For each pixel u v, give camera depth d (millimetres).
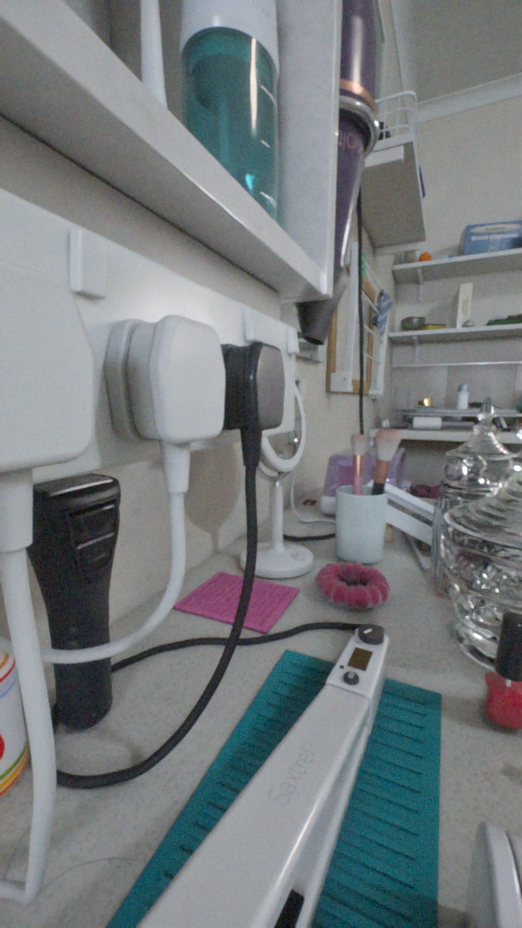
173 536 151
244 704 286
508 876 122
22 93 100
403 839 195
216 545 573
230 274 221
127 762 240
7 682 216
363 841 194
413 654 342
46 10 89
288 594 440
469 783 227
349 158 320
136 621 393
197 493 517
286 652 340
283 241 217
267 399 190
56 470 117
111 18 324
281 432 278
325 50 262
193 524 514
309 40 265
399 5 1382
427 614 406
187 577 490
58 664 248
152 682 308
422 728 261
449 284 1976
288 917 153
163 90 168
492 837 136
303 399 683
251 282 244
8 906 172
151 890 175
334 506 734
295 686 299
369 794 218
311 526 689
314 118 272
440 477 2146
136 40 318
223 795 216
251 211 182
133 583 419
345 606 422
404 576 494
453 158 1882
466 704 286
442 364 2039
